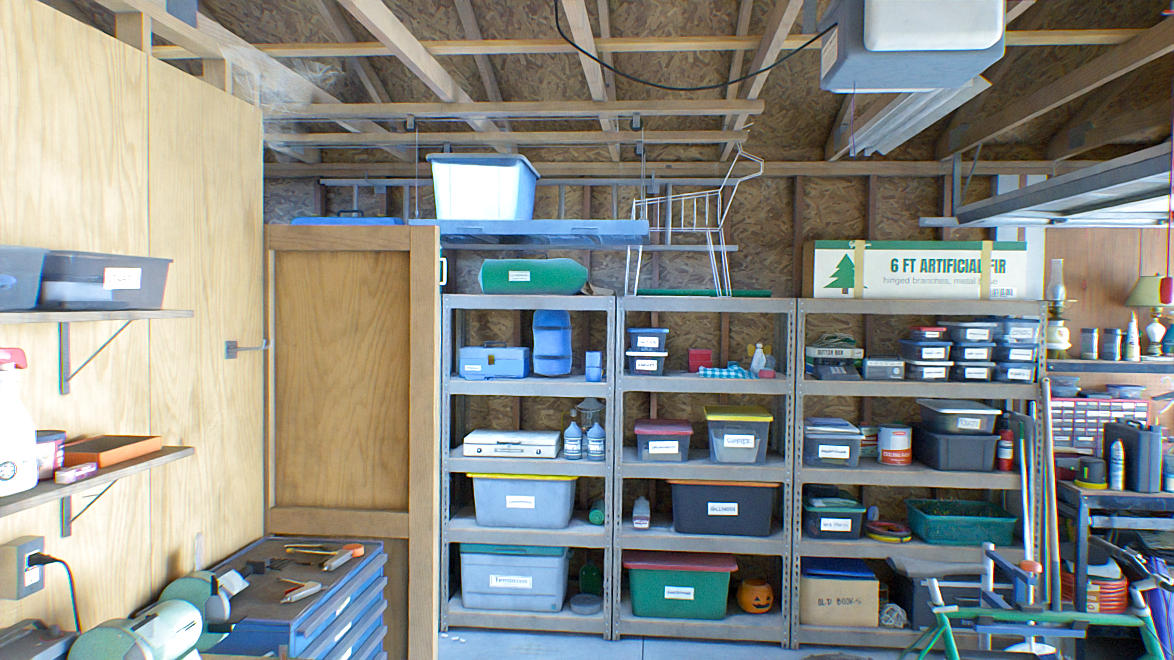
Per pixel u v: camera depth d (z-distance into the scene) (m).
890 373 4.020
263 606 2.136
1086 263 4.292
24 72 1.700
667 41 2.680
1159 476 3.693
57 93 1.793
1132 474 3.736
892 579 4.519
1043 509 3.905
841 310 3.943
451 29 3.608
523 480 4.143
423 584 2.727
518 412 4.588
